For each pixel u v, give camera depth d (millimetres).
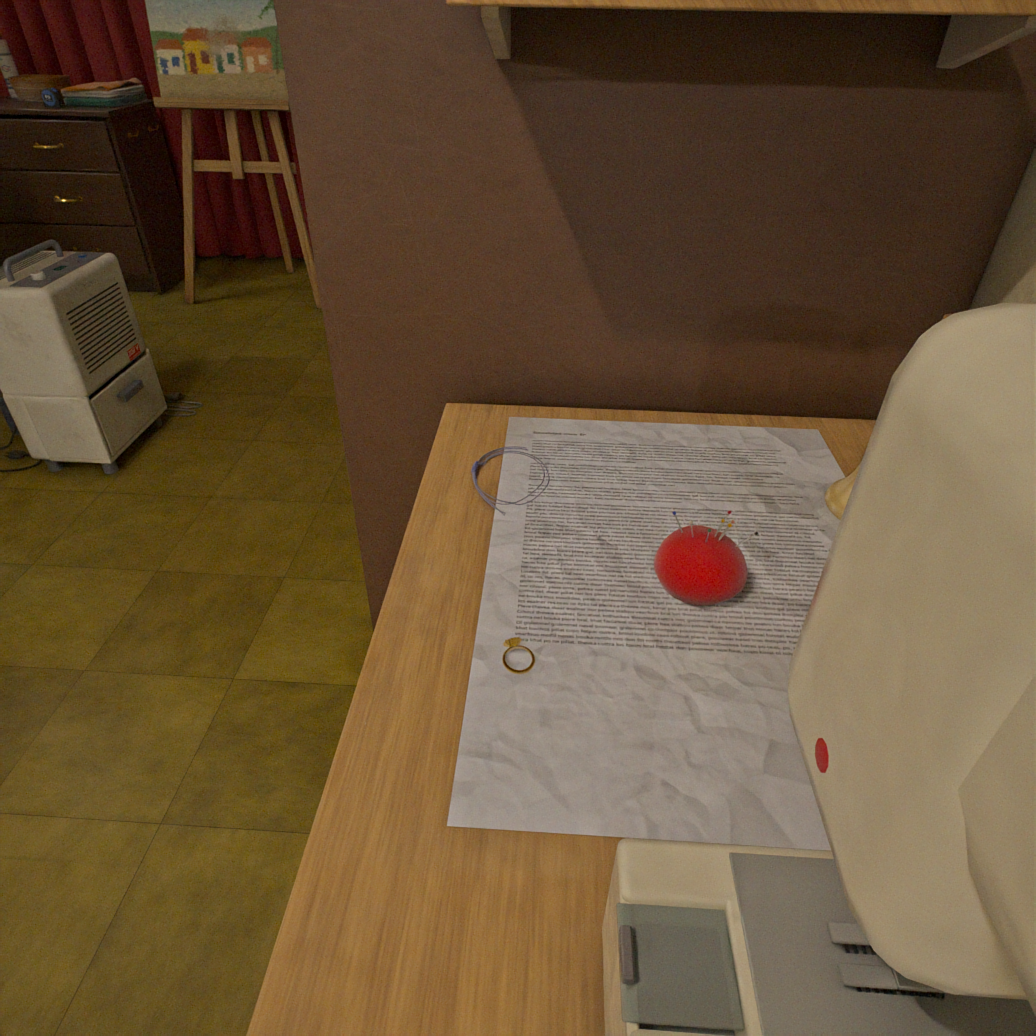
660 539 526
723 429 664
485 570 495
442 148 598
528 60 557
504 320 686
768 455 627
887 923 130
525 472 598
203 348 2648
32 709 1299
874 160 584
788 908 236
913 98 557
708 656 432
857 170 590
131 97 2857
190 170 2799
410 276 665
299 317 2920
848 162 586
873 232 618
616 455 623
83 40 2996
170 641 1441
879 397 710
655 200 613
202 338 2725
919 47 537
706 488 582
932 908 120
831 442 649
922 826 118
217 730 1268
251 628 1474
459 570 495
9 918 1005
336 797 352
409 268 661
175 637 1451
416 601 468
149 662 1395
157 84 3042
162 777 1190
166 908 1019
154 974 950
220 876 1057
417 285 670
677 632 448
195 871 1063
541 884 319
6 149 2780
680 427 666
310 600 1546
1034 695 93
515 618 456
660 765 369
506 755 373
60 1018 908
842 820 145
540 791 356
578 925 305
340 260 660
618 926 242
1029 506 95
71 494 1861
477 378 724
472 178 611
